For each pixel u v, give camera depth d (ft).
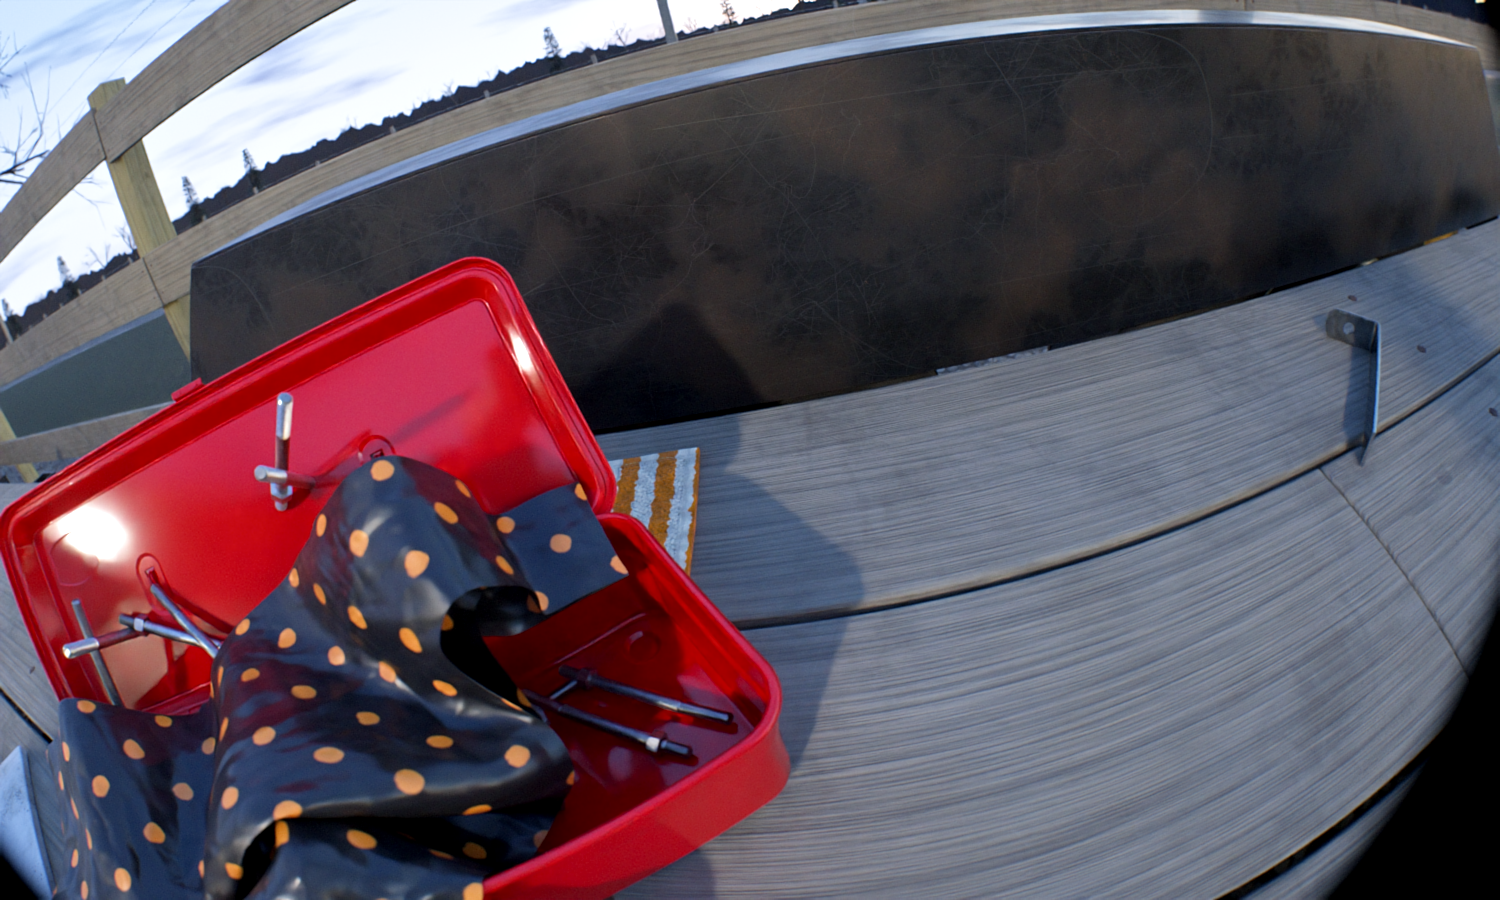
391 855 0.373
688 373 1.602
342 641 0.620
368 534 0.592
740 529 1.083
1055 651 0.664
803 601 0.897
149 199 3.550
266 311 1.635
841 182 1.344
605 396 1.656
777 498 1.132
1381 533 0.490
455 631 0.592
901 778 0.585
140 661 0.602
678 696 0.765
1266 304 1.121
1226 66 1.071
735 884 0.508
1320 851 0.201
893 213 1.365
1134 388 1.072
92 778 0.332
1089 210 1.304
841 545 0.982
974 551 0.878
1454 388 0.558
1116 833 0.401
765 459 1.247
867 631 0.810
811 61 1.254
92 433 4.703
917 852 0.487
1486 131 0.793
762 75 1.265
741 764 0.503
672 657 0.830
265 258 1.550
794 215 1.389
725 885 0.509
